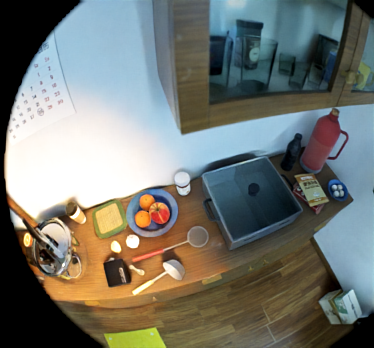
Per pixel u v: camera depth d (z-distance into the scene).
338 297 0.909
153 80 0.475
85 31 0.282
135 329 0.927
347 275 1.035
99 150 0.558
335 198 0.756
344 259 1.076
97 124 0.490
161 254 0.617
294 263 1.357
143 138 0.605
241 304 1.147
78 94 0.394
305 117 0.848
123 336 0.850
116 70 0.405
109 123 0.509
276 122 0.798
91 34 0.297
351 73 0.286
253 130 0.782
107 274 0.516
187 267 0.593
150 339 0.882
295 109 0.348
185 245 0.647
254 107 0.308
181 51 0.197
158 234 0.639
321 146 0.756
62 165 0.518
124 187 0.732
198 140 0.710
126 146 0.597
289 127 0.858
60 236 0.451
